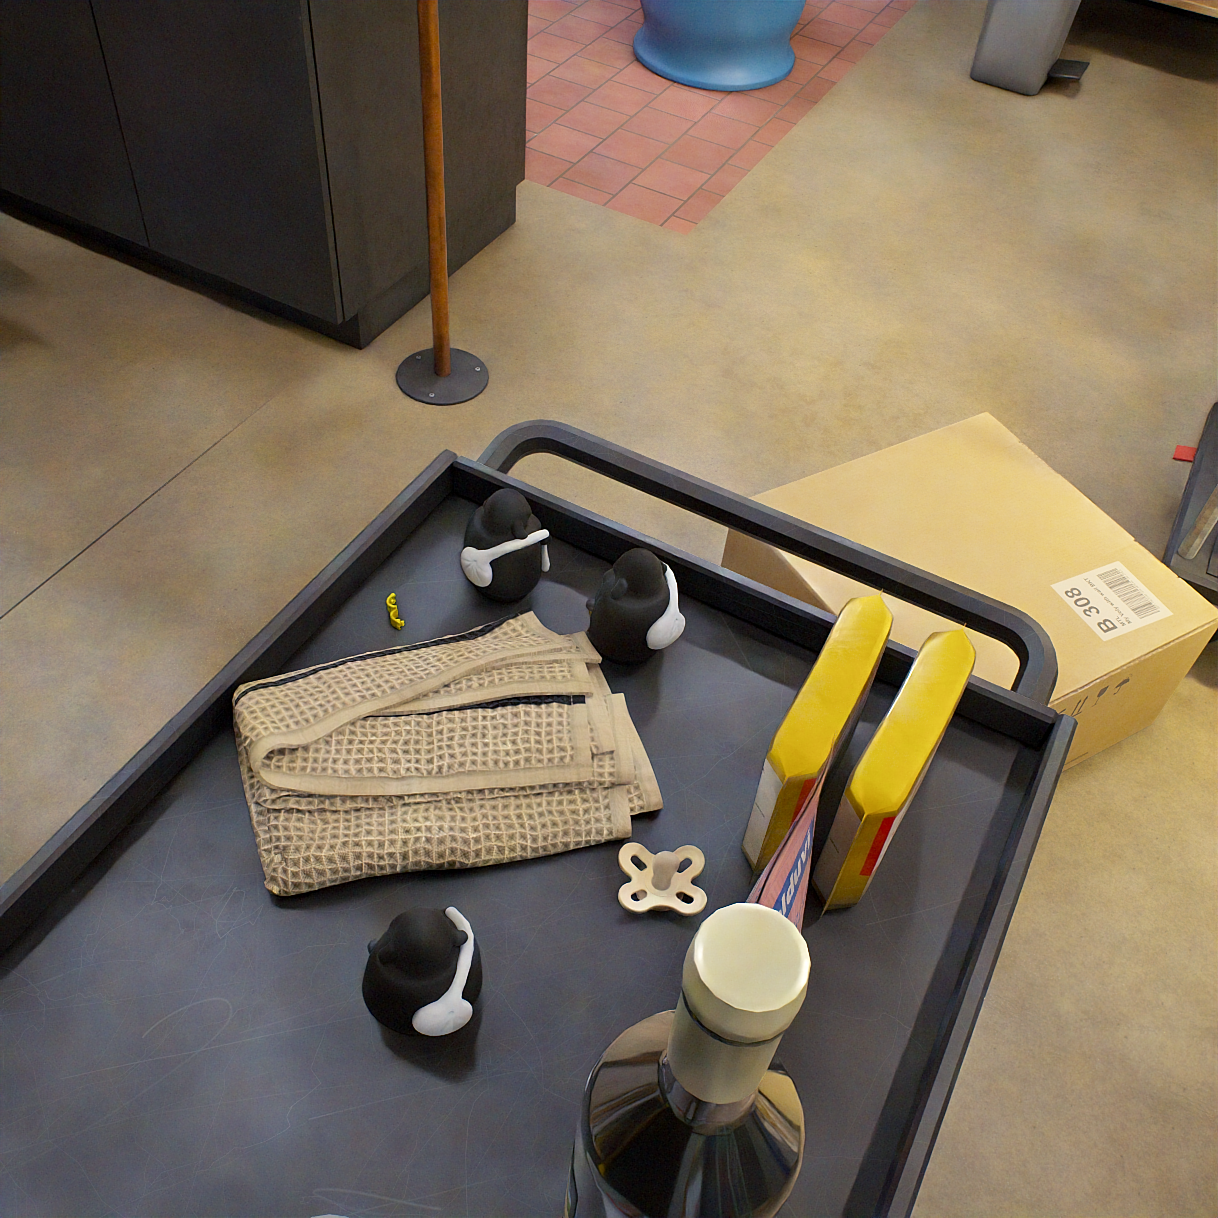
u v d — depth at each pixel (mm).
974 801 699
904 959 629
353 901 628
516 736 666
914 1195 523
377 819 634
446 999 549
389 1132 552
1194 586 1838
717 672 749
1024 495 1831
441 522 820
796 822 473
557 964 613
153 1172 534
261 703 657
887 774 585
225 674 683
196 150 2128
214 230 2243
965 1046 570
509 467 837
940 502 1807
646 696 733
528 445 845
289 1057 572
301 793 634
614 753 673
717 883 651
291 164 2039
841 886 624
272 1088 562
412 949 536
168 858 637
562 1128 559
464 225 2511
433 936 538
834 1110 574
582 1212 413
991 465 1873
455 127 2330
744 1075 324
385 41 2031
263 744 628
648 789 673
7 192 2595
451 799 649
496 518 730
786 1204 544
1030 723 714
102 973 592
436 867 632
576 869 650
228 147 2085
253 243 2214
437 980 548
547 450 851
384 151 2155
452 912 573
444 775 648
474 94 2342
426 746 657
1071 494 1841
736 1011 292
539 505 802
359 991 596
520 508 732
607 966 614
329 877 617
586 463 839
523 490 804
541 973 609
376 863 622
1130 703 1739
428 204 2048
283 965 602
